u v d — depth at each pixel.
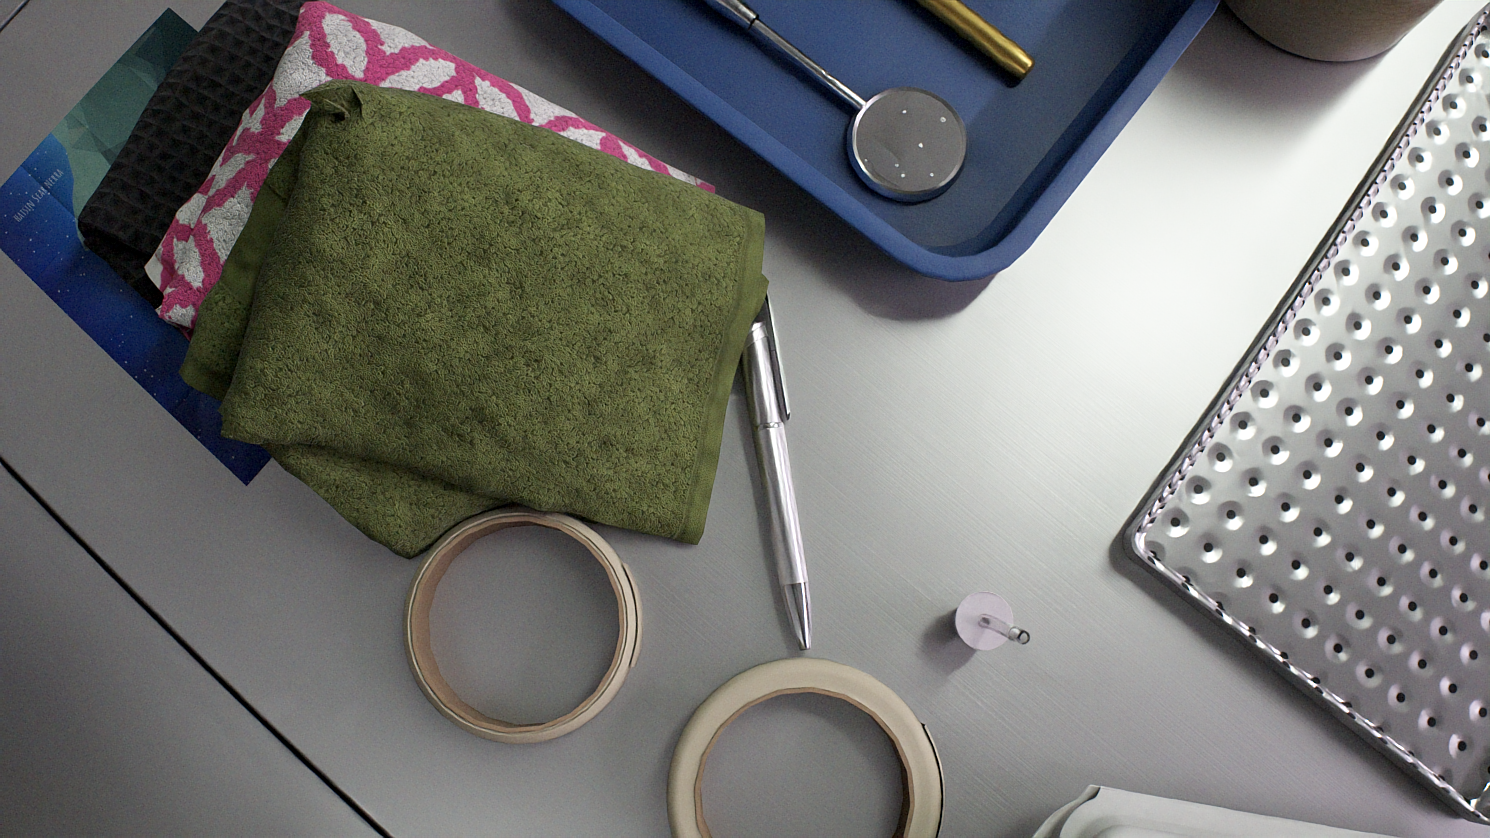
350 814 0.438
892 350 0.475
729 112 0.456
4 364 0.479
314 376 0.413
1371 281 0.473
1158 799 0.403
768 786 0.447
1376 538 0.455
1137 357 0.473
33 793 0.282
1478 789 0.438
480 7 0.503
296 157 0.423
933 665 0.453
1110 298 0.477
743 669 0.454
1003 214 0.479
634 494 0.446
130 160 0.458
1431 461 0.460
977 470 0.466
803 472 0.467
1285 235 0.481
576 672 0.455
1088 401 0.470
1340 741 0.446
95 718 0.345
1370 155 0.487
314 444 0.427
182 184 0.468
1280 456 0.461
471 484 0.431
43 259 0.486
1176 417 0.469
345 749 0.451
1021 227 0.446
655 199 0.437
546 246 0.417
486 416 0.423
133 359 0.478
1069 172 0.450
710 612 0.458
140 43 0.503
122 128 0.496
